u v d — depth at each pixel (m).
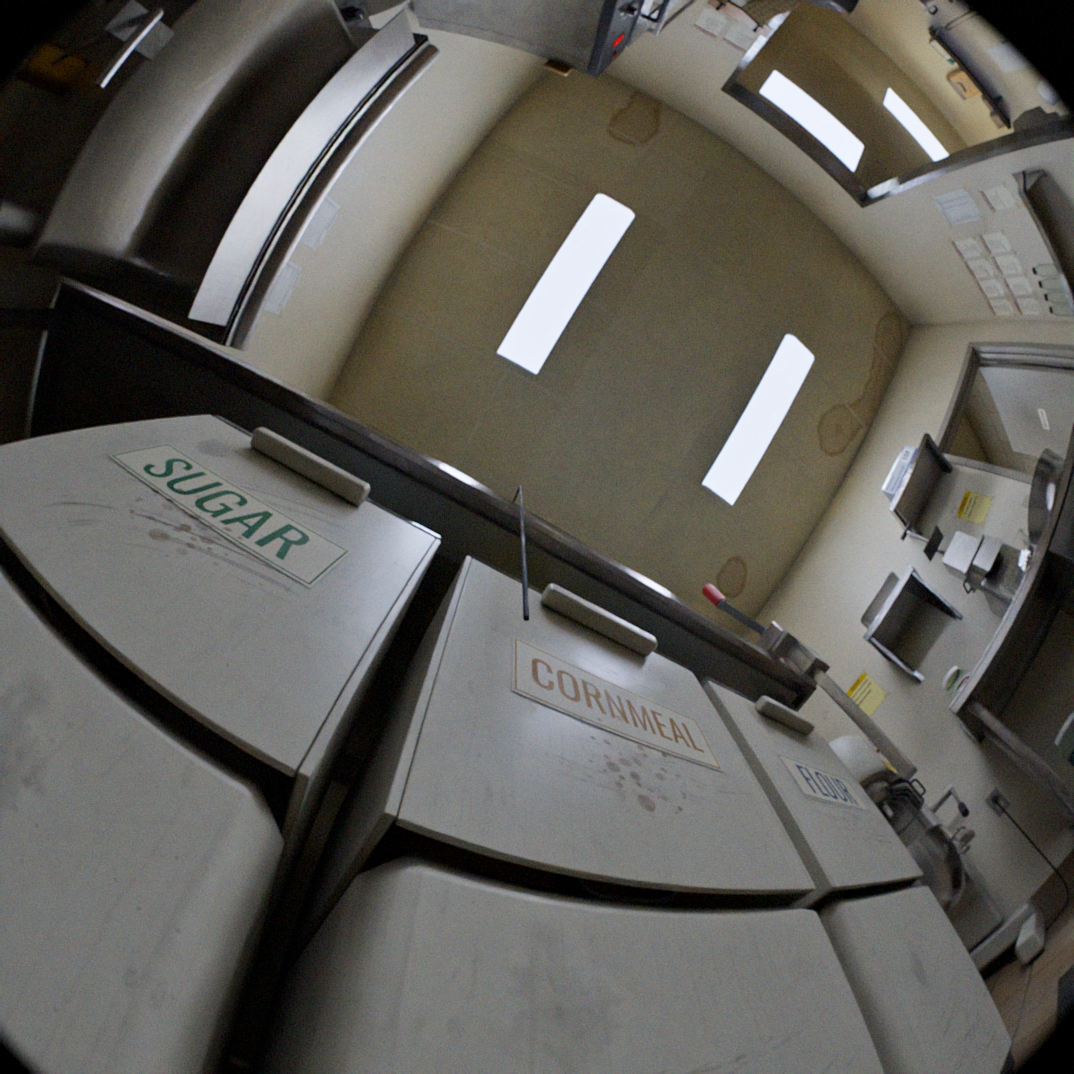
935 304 1.566
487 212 1.865
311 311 1.504
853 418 2.263
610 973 0.103
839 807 0.321
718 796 0.249
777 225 1.821
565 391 2.250
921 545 1.617
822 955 0.127
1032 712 0.699
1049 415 1.019
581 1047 0.071
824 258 1.873
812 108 1.613
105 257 0.222
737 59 0.883
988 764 0.814
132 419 0.510
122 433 0.220
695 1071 0.063
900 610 1.500
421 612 0.643
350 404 2.239
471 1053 0.061
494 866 0.175
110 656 0.132
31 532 0.104
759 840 0.218
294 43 0.188
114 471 0.183
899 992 0.090
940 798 0.900
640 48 1.103
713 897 0.208
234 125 0.244
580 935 0.116
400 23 0.225
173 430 0.276
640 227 1.893
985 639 1.066
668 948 0.121
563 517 2.502
